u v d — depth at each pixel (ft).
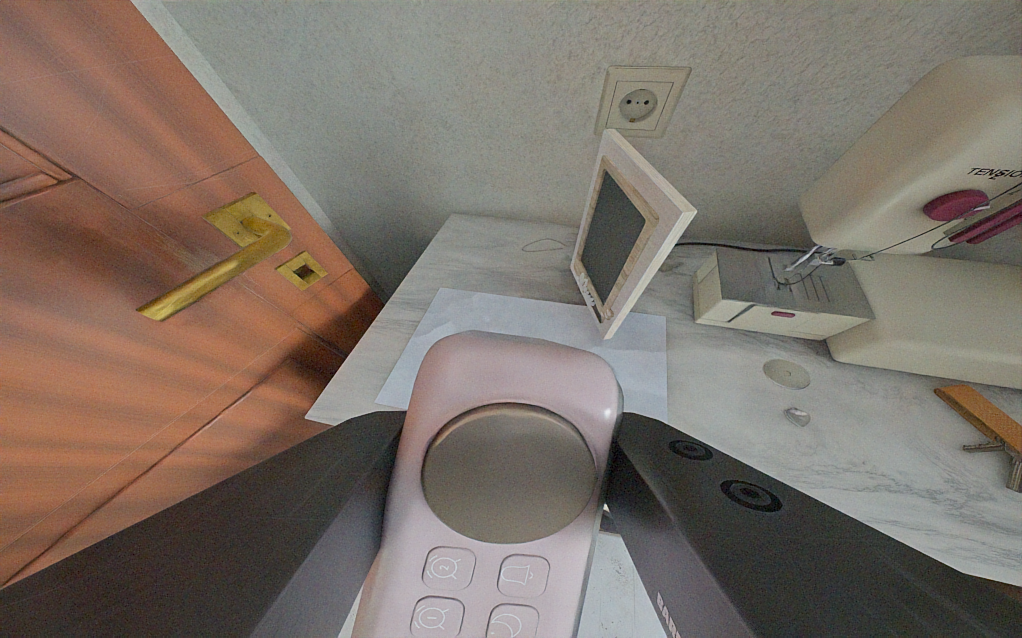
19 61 0.542
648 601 0.942
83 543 1.060
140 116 0.683
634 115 1.247
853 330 1.093
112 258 0.759
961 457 0.957
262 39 1.262
